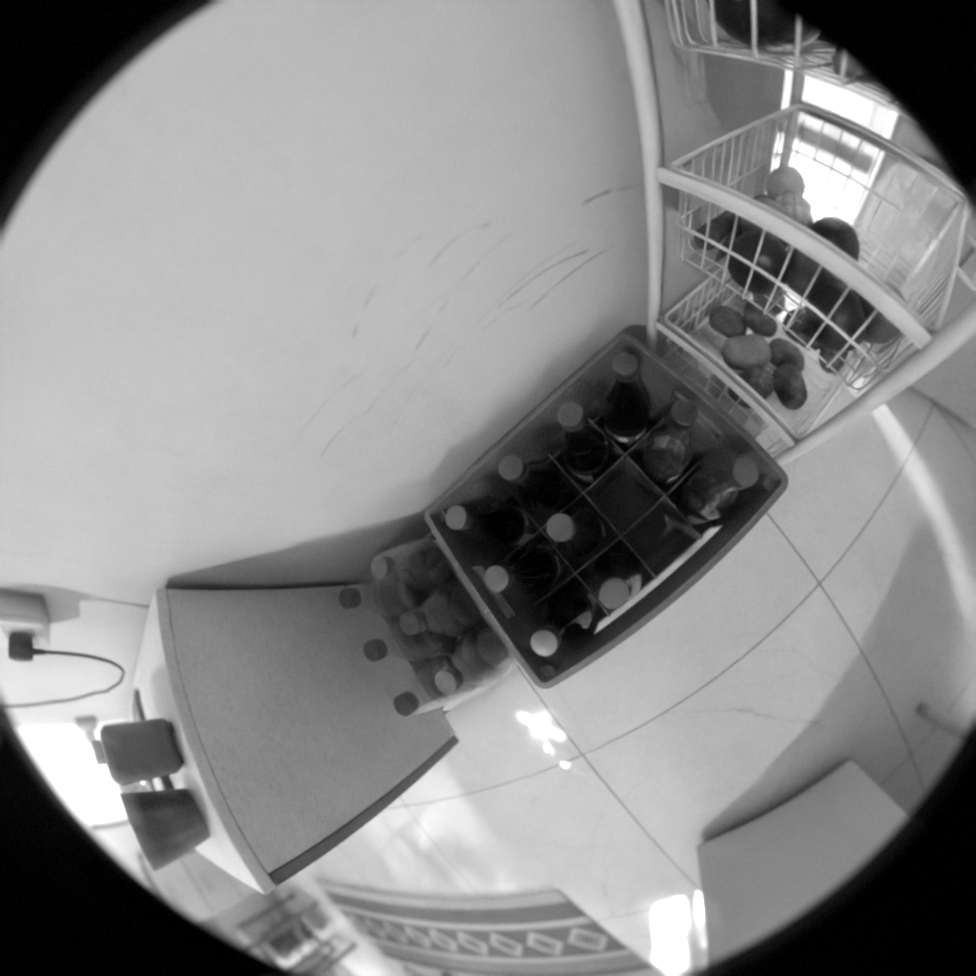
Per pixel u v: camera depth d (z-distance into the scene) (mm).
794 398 370
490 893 397
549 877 379
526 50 100
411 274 220
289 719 291
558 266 292
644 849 341
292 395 239
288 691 323
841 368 352
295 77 69
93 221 54
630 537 559
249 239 130
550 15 76
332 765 281
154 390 149
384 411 322
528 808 474
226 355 175
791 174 196
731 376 355
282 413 245
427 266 222
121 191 56
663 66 122
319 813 211
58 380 84
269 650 346
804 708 325
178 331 138
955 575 205
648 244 283
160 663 217
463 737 584
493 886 406
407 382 310
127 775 96
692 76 131
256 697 278
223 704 235
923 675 192
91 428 122
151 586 258
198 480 227
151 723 163
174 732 184
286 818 179
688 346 379
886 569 315
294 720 296
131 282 94
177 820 109
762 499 293
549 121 156
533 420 420
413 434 379
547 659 372
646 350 373
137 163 52
